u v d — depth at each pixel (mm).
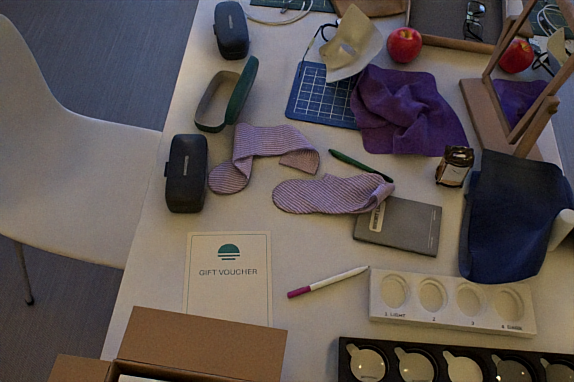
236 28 1263
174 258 982
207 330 822
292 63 1269
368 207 1020
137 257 981
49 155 1465
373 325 921
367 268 974
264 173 1092
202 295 943
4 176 1370
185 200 1000
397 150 1113
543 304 950
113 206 1394
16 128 1404
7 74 1347
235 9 1301
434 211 1039
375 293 932
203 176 1032
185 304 933
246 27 1270
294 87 1222
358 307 938
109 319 1695
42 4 2528
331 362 885
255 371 790
